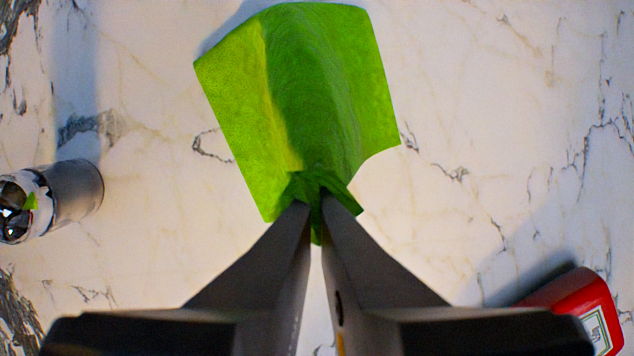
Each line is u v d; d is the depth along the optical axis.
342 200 0.127
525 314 0.052
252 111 0.265
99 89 0.265
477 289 0.295
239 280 0.080
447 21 0.271
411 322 0.052
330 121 0.153
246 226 0.281
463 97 0.277
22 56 0.258
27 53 0.258
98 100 0.266
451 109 0.278
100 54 0.262
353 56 0.258
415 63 0.273
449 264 0.291
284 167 0.252
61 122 0.266
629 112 0.285
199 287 0.285
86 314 0.050
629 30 0.277
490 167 0.284
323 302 0.290
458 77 0.276
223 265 0.284
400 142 0.276
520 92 0.279
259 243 0.094
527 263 0.294
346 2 0.266
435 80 0.275
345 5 0.258
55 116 0.265
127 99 0.267
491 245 0.291
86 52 0.261
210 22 0.264
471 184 0.285
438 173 0.283
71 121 0.267
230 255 0.283
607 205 0.293
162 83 0.267
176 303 0.286
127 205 0.276
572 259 0.296
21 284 0.279
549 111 0.281
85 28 0.259
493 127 0.281
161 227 0.279
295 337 0.101
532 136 0.283
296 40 0.196
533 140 0.283
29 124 0.265
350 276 0.082
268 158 0.266
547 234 0.292
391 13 0.268
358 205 0.129
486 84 0.277
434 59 0.273
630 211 0.295
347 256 0.089
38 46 0.258
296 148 0.145
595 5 0.273
